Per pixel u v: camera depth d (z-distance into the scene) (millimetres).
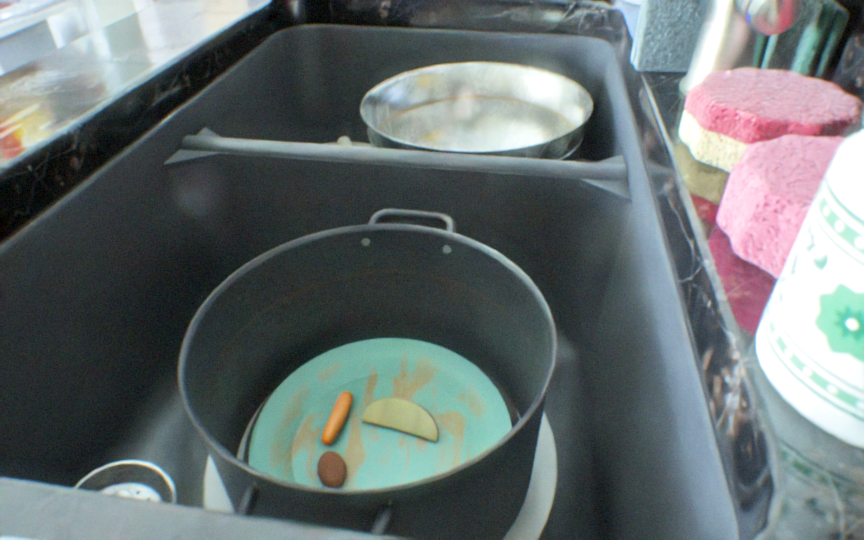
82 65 516
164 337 530
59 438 417
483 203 523
